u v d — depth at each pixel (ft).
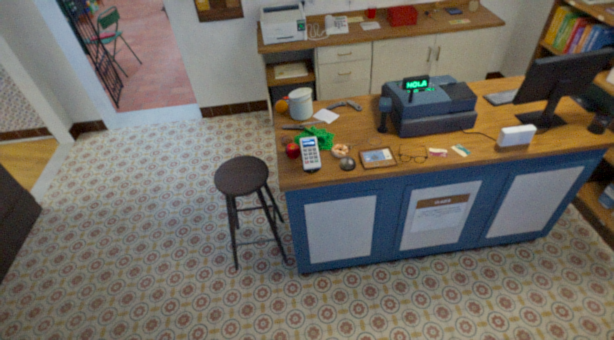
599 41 7.496
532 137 5.549
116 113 12.879
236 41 10.625
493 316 6.852
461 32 9.771
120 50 15.305
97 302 7.560
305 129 6.373
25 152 11.519
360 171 5.575
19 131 11.744
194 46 10.566
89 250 8.552
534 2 10.449
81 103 11.375
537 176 6.120
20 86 10.229
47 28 9.701
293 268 7.867
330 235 6.551
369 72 10.345
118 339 6.965
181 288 7.679
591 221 8.159
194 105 12.953
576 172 6.184
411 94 5.685
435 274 7.559
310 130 6.376
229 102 12.051
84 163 10.935
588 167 6.156
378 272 7.672
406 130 5.989
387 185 5.839
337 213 6.119
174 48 16.638
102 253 8.466
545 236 7.699
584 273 7.374
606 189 7.878
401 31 9.618
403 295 7.265
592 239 7.943
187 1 9.682
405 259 7.862
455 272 7.564
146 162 10.793
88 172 10.619
